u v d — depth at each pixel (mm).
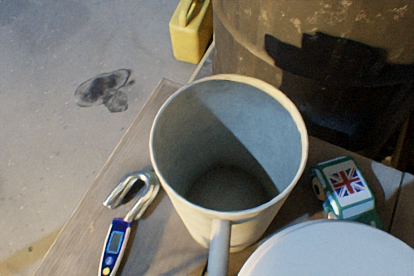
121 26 1804
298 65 702
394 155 1299
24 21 1838
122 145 534
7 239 1328
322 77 700
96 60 1708
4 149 1502
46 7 1880
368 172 507
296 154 344
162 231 474
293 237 173
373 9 551
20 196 1406
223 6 763
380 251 168
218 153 474
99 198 497
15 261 1291
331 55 651
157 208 489
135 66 1687
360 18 570
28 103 1605
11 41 1778
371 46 617
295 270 166
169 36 1768
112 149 1491
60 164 1465
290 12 613
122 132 1527
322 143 529
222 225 299
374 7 547
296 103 801
